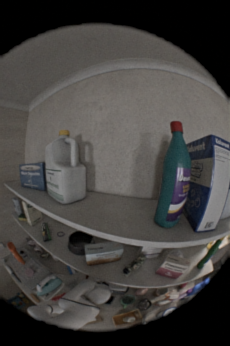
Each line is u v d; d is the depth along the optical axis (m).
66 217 0.241
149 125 0.313
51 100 0.512
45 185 0.460
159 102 0.265
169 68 0.142
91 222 0.225
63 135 0.345
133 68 0.247
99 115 0.394
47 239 0.420
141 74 0.249
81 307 0.070
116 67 0.276
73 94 0.430
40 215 0.617
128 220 0.229
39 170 0.438
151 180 0.349
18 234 0.646
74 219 0.235
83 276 0.484
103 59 0.231
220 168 0.074
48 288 0.250
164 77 0.199
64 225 0.607
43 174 0.441
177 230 0.150
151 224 0.198
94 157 0.441
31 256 0.518
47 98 0.530
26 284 0.217
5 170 0.571
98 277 0.243
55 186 0.323
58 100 0.484
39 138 0.608
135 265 0.240
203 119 0.173
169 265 0.172
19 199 0.714
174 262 0.164
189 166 0.141
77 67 0.294
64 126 0.490
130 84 0.294
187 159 0.137
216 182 0.084
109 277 0.241
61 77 0.366
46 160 0.364
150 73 0.225
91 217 0.248
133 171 0.376
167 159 0.170
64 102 0.466
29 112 0.662
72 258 0.342
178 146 0.148
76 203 0.334
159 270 0.197
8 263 0.346
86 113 0.420
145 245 0.148
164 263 0.191
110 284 0.366
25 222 0.552
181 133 0.147
